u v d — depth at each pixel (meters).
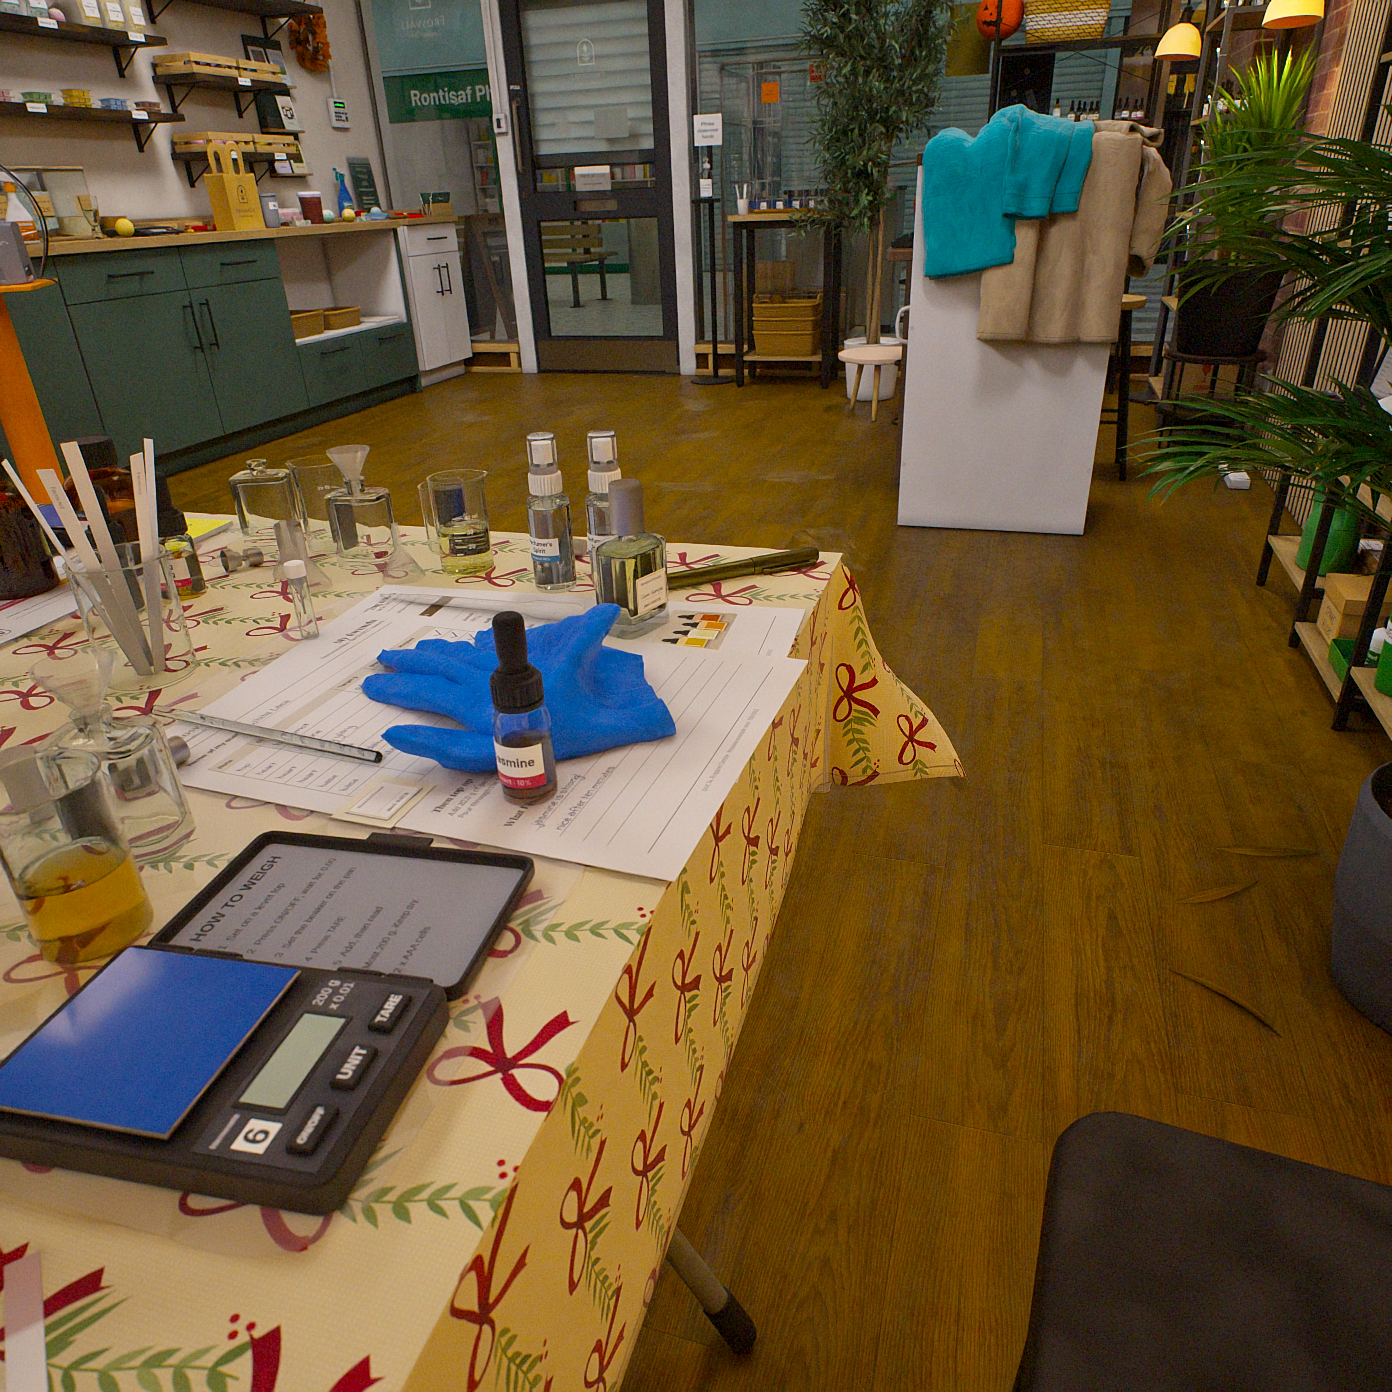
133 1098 0.280
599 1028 0.333
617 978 0.341
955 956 1.409
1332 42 3.354
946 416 2.987
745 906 0.542
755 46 12.119
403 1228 0.261
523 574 0.711
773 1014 1.323
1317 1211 0.566
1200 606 2.505
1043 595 2.610
